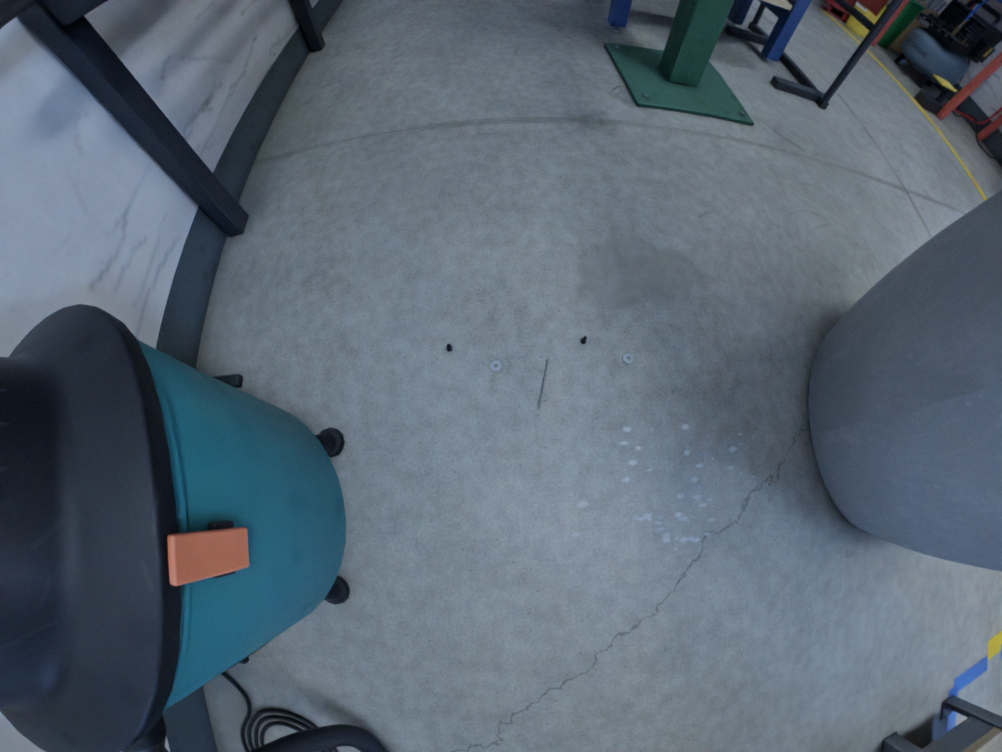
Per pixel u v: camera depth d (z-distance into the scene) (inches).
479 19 32.05
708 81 27.99
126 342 6.41
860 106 30.39
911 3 29.44
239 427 10.33
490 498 18.91
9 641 2.72
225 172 22.42
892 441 11.75
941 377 8.90
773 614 16.56
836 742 13.31
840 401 15.79
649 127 25.94
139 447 5.59
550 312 21.45
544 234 22.87
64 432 4.82
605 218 23.20
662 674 16.10
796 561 17.30
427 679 16.40
